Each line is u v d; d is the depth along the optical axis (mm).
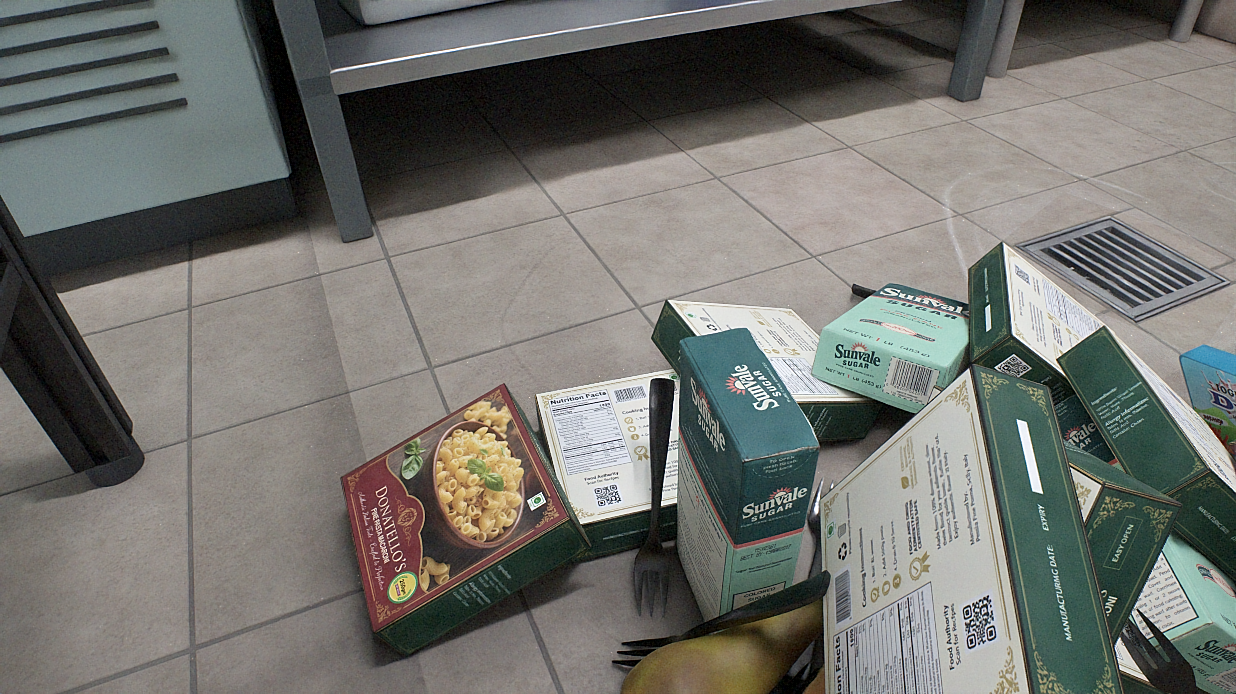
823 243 795
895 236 802
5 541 517
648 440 530
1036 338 528
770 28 1382
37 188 685
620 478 503
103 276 787
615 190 898
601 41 809
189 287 767
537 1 879
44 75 636
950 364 504
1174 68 1200
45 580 492
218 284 767
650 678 375
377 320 710
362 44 773
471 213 865
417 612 426
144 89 678
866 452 565
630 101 1117
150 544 515
